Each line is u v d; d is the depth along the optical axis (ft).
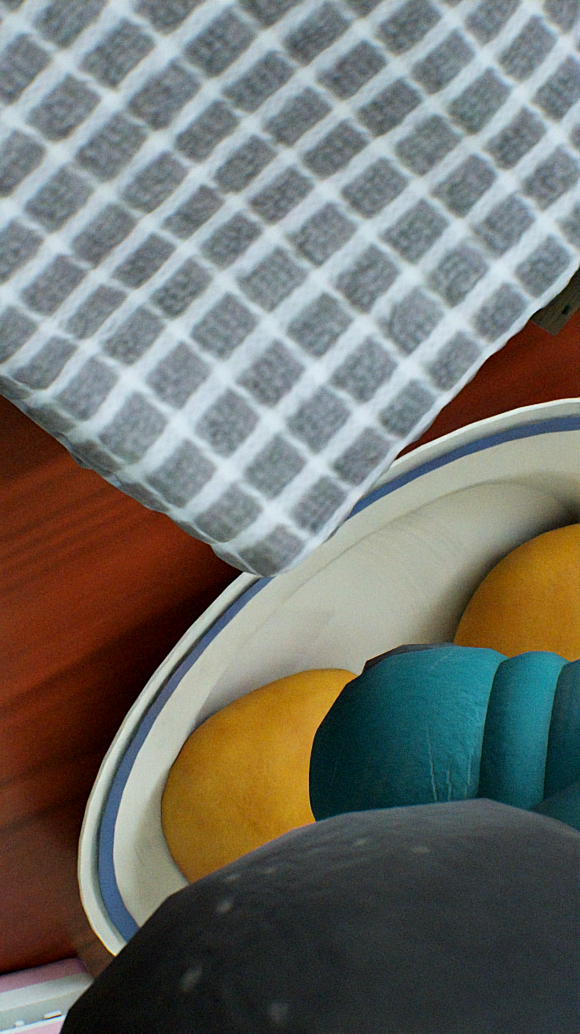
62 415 1.133
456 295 1.162
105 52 0.971
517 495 1.742
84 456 1.185
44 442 1.432
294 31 1.004
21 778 1.665
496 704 0.292
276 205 1.100
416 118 1.089
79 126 0.997
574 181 1.151
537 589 1.710
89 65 0.971
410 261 1.146
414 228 1.135
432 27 1.042
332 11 1.005
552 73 1.104
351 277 1.141
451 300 1.162
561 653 1.722
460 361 1.184
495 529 1.758
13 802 1.680
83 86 0.980
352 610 1.728
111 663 1.628
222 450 1.165
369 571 1.705
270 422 1.168
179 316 1.129
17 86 0.961
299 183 1.096
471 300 1.168
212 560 1.609
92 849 1.662
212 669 1.606
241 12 0.985
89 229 1.043
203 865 1.691
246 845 1.662
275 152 1.070
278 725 1.641
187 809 1.657
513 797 0.286
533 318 1.567
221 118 1.031
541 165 1.137
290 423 1.168
